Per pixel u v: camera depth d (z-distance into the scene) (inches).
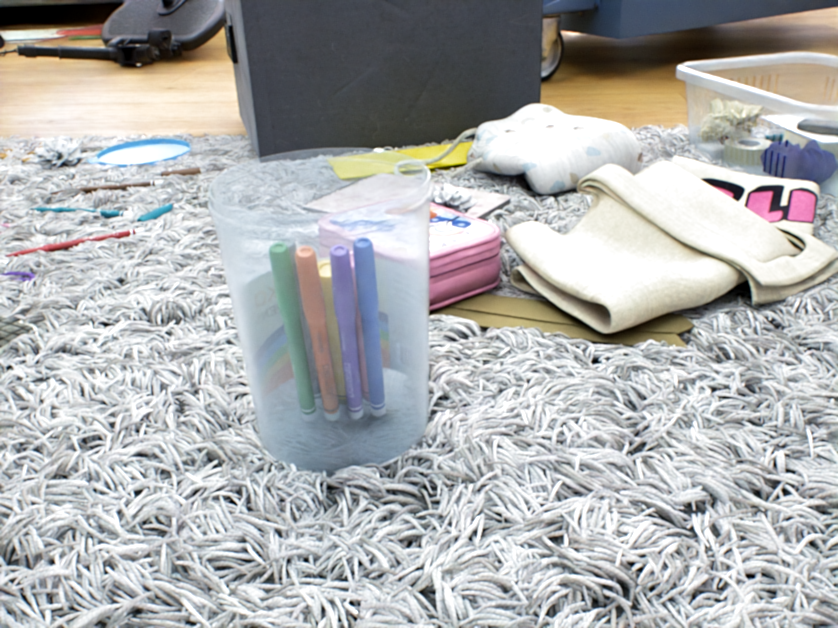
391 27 37.45
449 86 39.37
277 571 14.67
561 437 17.82
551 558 14.30
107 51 68.76
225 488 16.59
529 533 15.13
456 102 39.79
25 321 24.01
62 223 31.50
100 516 15.81
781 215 27.76
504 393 19.09
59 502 16.45
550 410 18.57
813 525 14.90
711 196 25.56
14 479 17.09
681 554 14.54
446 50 38.61
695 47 66.80
